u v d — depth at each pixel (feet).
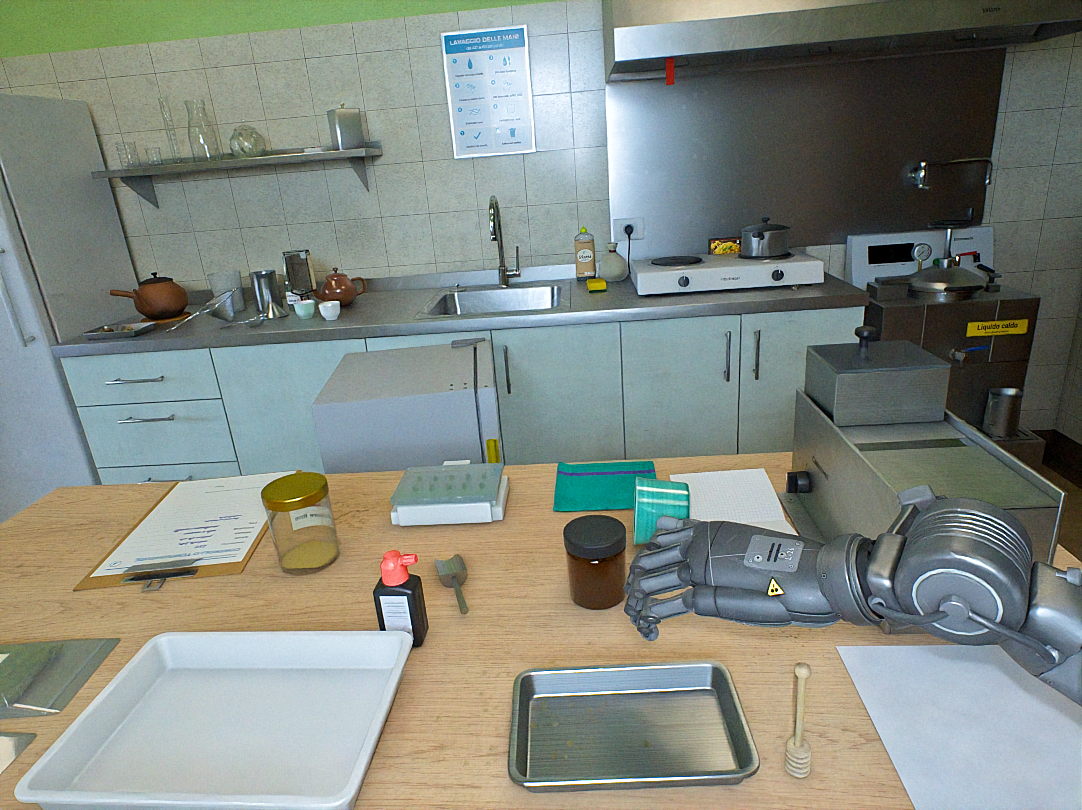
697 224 8.905
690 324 7.291
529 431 7.828
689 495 2.899
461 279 9.275
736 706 2.017
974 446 2.592
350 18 8.295
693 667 2.193
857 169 8.566
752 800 1.820
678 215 8.878
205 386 7.852
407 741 2.098
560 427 7.790
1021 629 1.373
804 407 3.120
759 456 3.775
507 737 2.083
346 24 8.320
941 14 6.093
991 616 1.360
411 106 8.605
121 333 7.812
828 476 2.852
